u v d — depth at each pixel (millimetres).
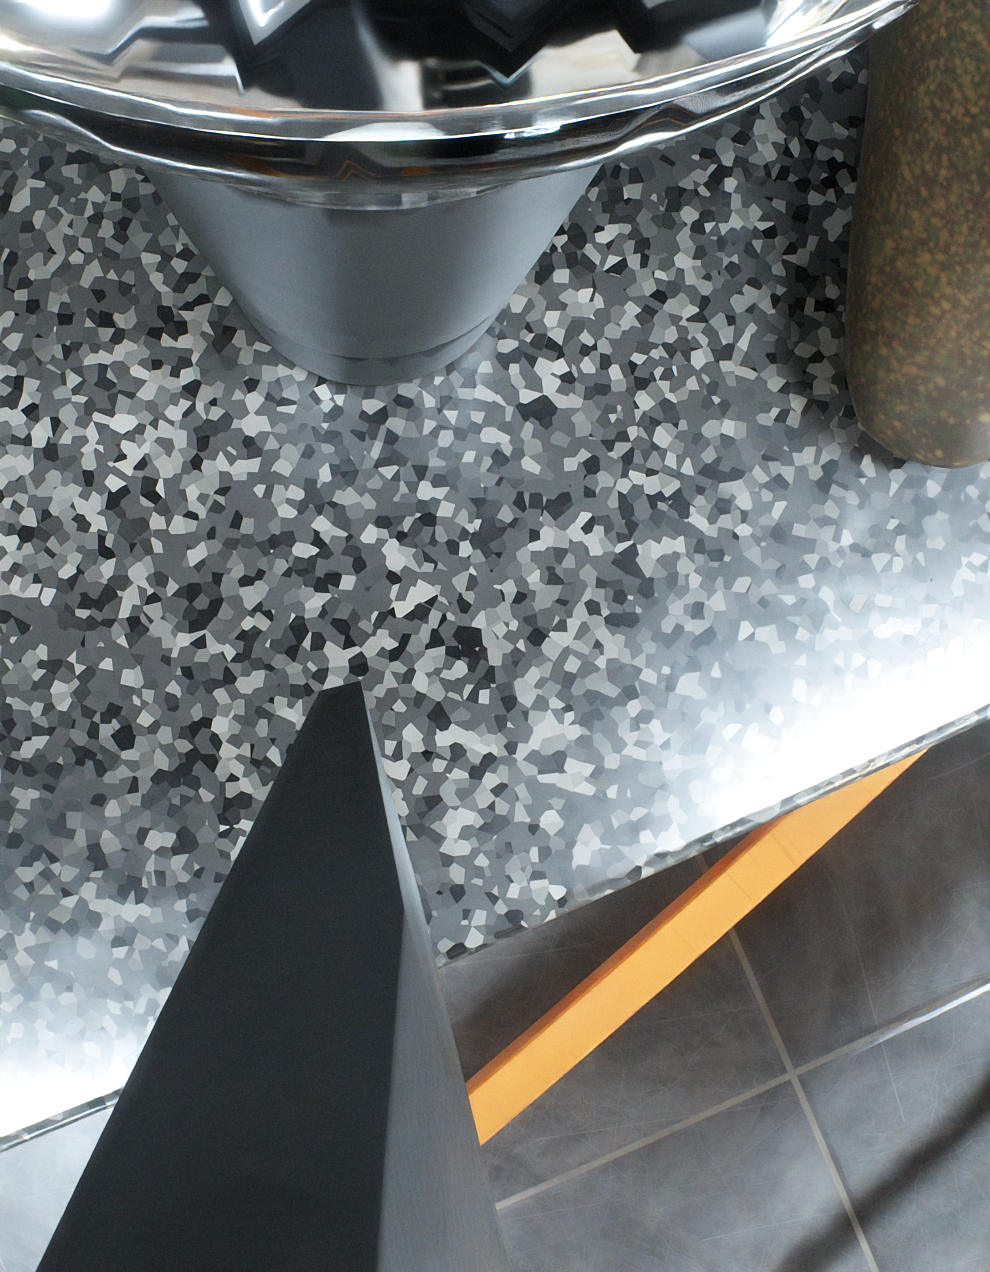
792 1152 1187
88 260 270
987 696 278
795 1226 1187
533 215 154
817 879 1188
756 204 276
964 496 278
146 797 270
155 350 270
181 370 271
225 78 61
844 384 277
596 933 1179
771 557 276
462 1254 53
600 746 274
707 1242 1183
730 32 63
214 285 271
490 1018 1174
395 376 257
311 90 62
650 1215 1181
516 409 274
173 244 270
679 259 275
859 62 277
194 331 271
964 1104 1195
